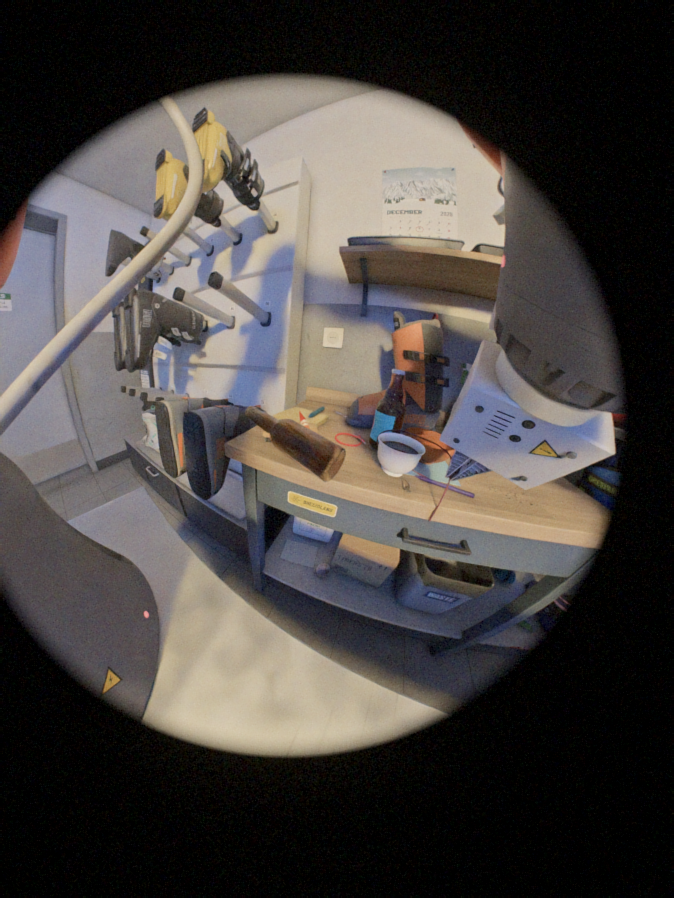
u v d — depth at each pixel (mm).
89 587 66
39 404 800
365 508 295
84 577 68
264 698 62
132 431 1478
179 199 308
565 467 50
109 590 81
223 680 71
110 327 1089
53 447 923
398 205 416
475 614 347
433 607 346
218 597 142
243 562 767
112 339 1133
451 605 310
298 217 488
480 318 427
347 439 426
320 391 760
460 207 321
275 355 684
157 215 308
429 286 468
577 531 94
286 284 584
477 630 235
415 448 285
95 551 98
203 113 141
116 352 565
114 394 1258
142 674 54
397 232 460
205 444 448
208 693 60
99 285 895
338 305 657
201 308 559
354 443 406
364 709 52
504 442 85
